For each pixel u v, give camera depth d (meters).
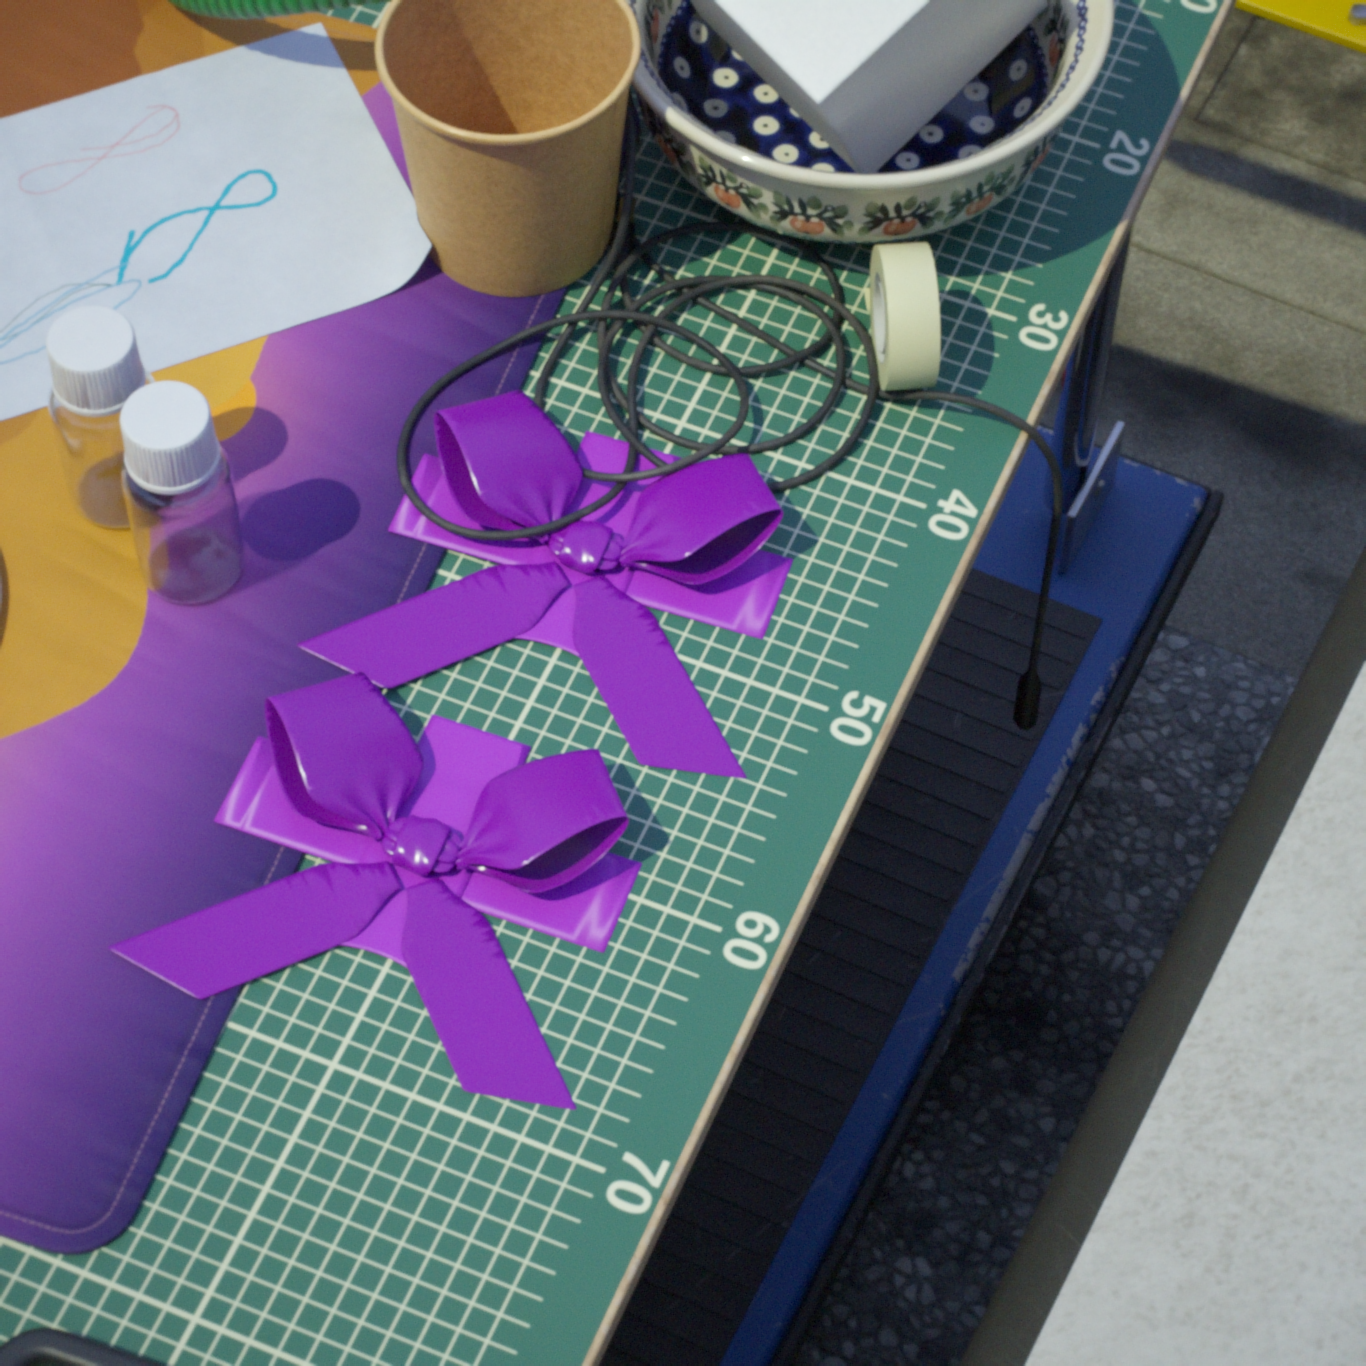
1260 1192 0.976
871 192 1.262
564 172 1.249
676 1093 1.124
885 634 1.228
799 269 1.324
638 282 1.319
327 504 1.254
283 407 1.279
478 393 1.284
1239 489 2.284
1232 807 2.143
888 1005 1.845
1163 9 1.406
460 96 1.318
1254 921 1.057
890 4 1.239
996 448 1.276
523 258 1.288
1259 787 1.458
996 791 1.924
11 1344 1.059
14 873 1.164
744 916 1.162
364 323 1.302
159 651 1.216
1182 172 2.442
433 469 1.262
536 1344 1.074
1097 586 2.007
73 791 1.183
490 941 1.153
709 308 1.309
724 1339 1.737
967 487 1.266
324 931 1.152
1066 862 2.119
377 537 1.246
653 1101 1.122
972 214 1.297
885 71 1.261
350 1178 1.105
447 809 1.181
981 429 1.281
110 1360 1.057
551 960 1.151
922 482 1.267
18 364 1.288
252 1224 1.095
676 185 1.348
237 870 1.166
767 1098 1.813
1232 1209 0.977
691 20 1.361
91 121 1.357
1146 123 1.370
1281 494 2.282
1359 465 2.296
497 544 1.244
